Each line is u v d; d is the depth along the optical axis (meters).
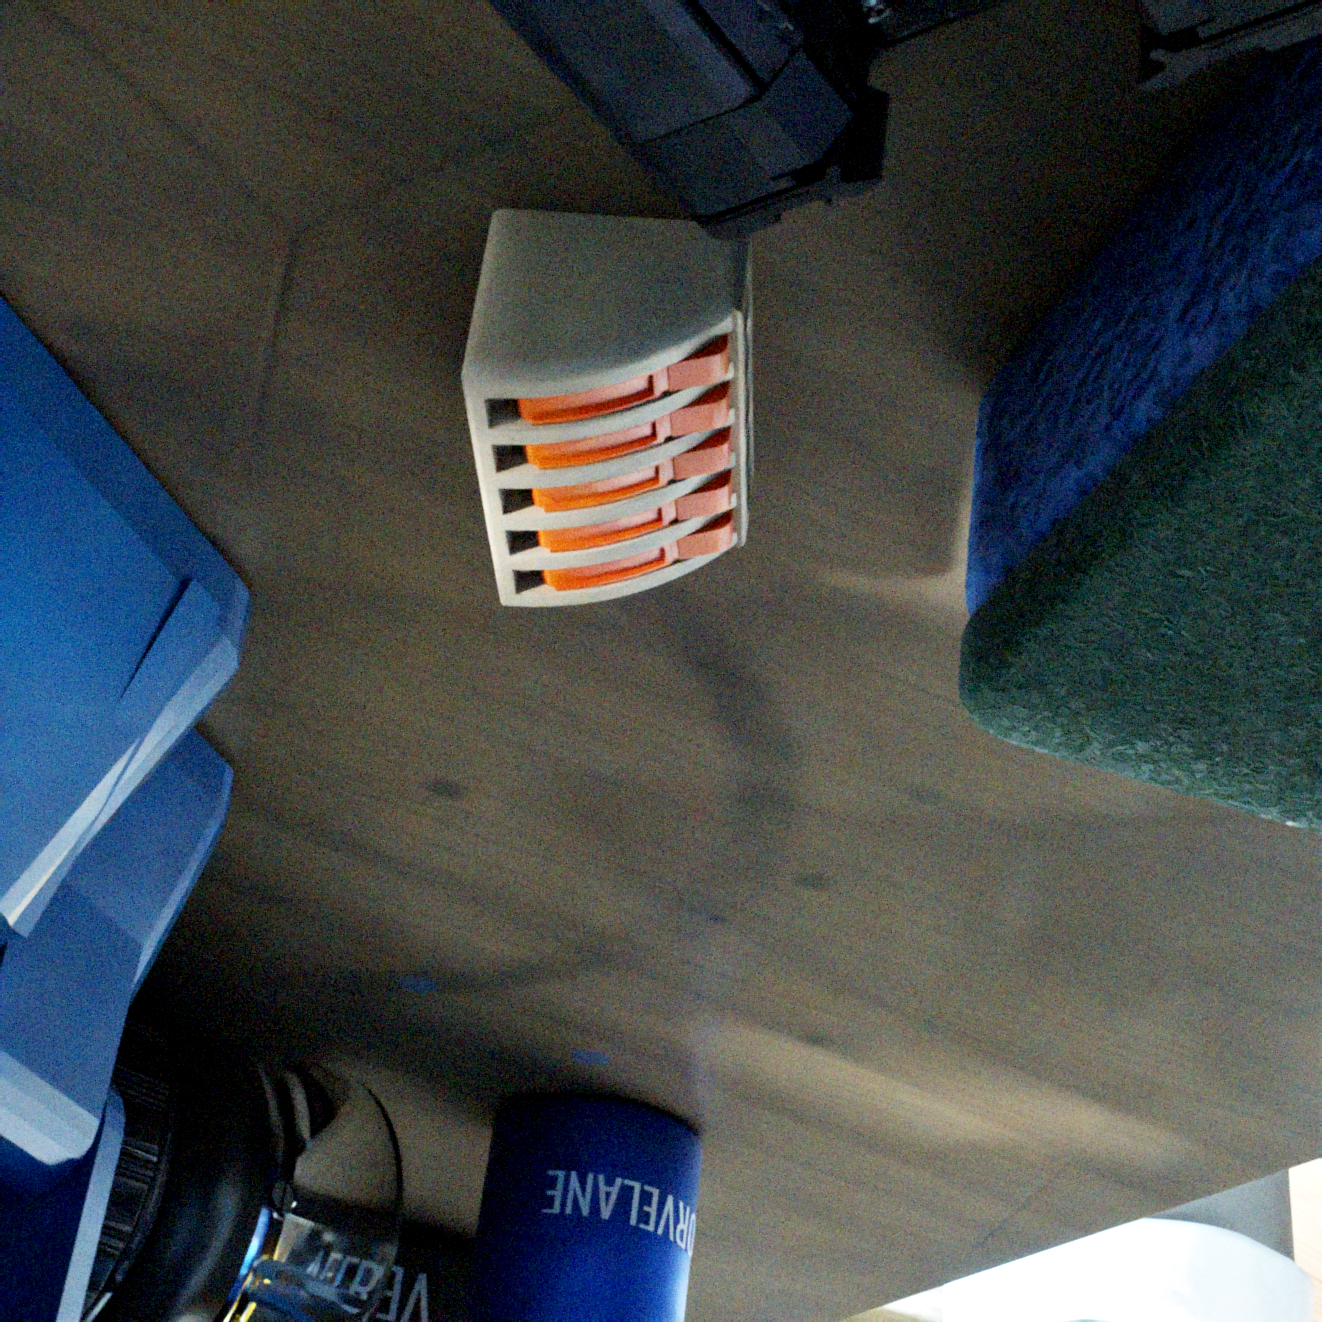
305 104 0.197
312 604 0.264
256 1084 0.350
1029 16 0.181
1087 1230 0.409
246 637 0.272
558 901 0.321
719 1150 0.396
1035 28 0.182
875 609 0.252
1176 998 0.326
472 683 0.275
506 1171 0.379
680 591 0.254
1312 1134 0.362
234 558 0.258
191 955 0.351
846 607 0.253
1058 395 0.198
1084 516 0.187
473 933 0.333
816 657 0.262
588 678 0.271
